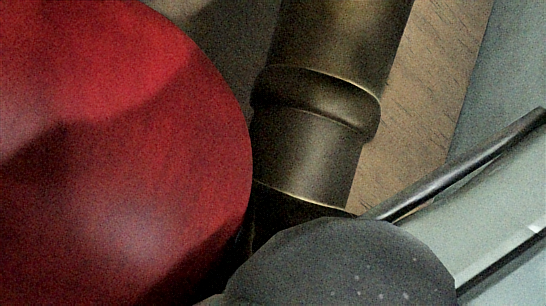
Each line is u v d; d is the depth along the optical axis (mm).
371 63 225
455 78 348
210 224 186
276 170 216
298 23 224
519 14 365
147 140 174
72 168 166
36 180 163
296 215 206
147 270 179
